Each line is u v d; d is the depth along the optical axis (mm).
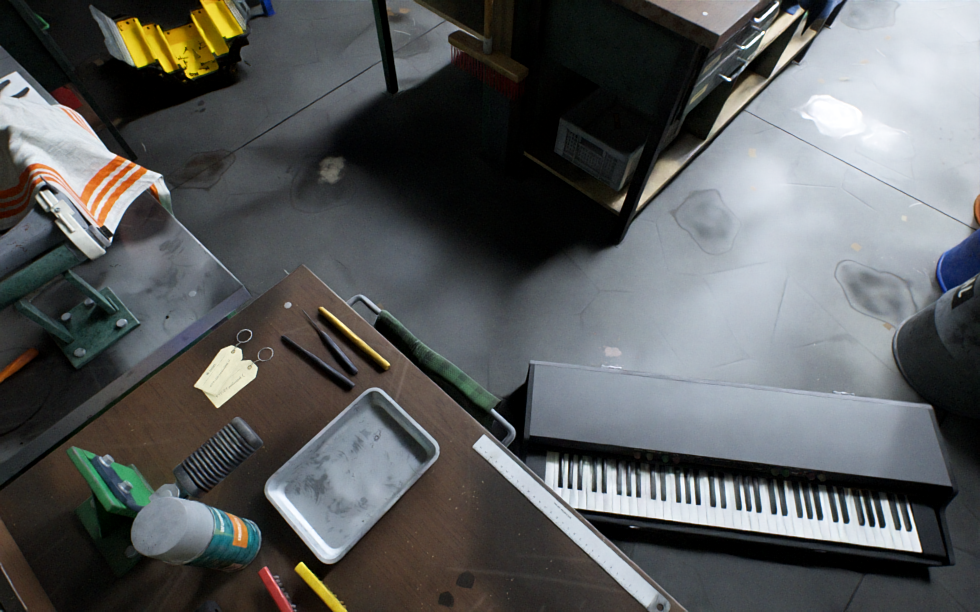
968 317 1509
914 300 1884
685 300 1878
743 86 2205
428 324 1824
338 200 2095
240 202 2087
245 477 731
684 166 2197
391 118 2329
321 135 2274
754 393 1520
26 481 726
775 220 2059
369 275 1922
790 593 1426
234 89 2417
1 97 922
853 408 1500
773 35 1821
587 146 1869
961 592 1430
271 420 771
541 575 673
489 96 1895
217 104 2367
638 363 1756
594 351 1777
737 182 2155
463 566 678
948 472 1414
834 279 1925
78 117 1100
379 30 2140
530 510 712
